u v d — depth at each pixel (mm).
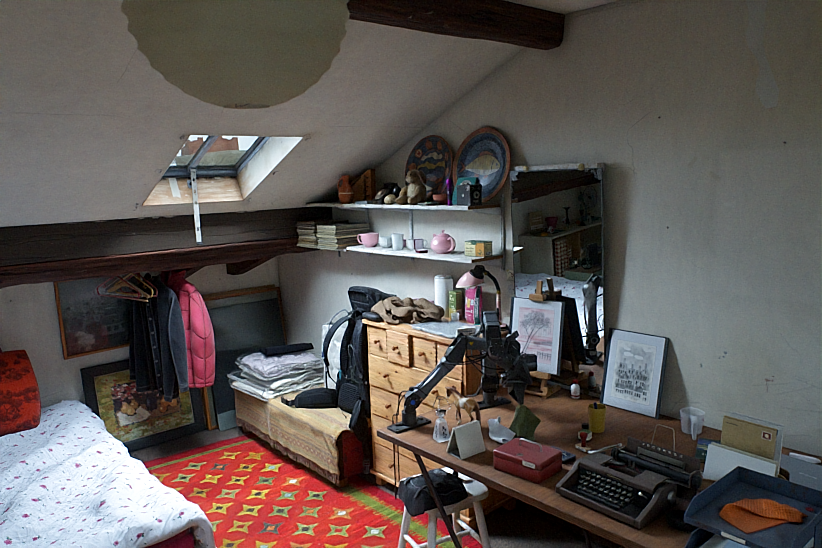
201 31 956
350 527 3355
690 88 2549
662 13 2595
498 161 3289
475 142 3406
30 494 2844
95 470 3207
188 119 2787
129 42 2184
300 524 3401
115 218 3556
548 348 3077
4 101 2277
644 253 2785
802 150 2283
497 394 3126
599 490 2087
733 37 2407
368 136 3562
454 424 2767
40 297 4071
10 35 1979
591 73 2867
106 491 2866
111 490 2866
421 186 3538
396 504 3577
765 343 2458
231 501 3669
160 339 4062
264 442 4483
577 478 2183
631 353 2864
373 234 3892
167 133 2846
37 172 2818
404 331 3411
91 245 3499
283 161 3527
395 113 3386
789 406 2422
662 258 2726
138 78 2393
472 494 2749
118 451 3423
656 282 2760
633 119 2745
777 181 2356
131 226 3626
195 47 978
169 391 4068
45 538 2624
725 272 2537
